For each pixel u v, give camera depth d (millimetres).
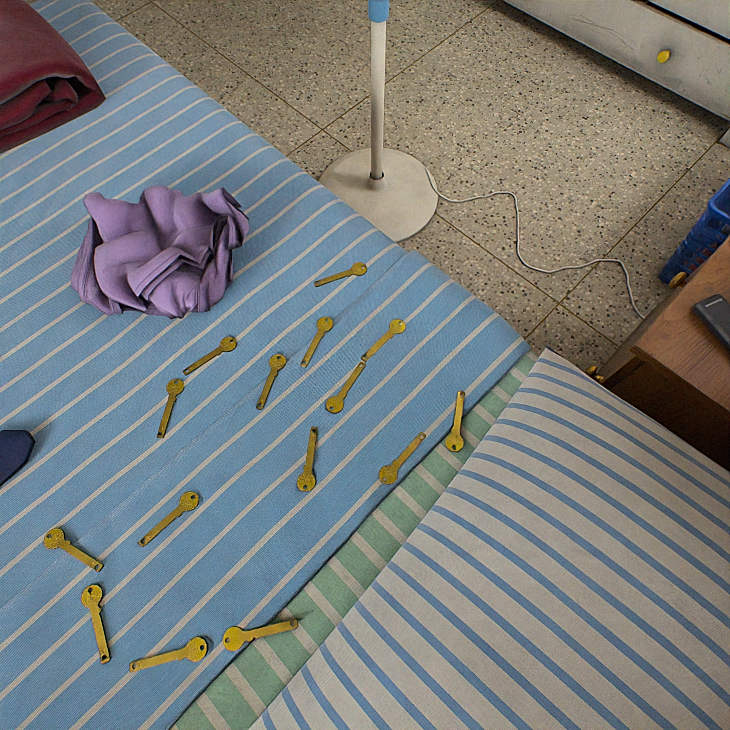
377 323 811
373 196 1502
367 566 668
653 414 842
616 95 1722
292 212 908
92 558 671
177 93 1035
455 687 476
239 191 930
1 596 659
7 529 692
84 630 639
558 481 561
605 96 1721
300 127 1687
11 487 715
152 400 765
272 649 632
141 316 825
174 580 661
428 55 1821
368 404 755
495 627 498
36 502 706
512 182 1576
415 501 702
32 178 948
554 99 1720
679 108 1691
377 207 1492
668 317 754
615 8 1606
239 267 861
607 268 1441
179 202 839
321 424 744
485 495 582
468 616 506
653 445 592
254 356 793
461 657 487
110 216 806
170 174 948
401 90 1751
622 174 1581
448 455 728
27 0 1973
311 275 853
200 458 725
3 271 864
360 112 1711
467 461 653
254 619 641
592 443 585
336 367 780
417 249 1479
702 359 726
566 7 1710
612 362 1039
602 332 1359
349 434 737
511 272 1441
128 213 831
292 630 640
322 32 1880
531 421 627
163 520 689
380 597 561
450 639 498
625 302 1395
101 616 645
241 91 1760
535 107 1706
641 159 1605
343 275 848
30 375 785
